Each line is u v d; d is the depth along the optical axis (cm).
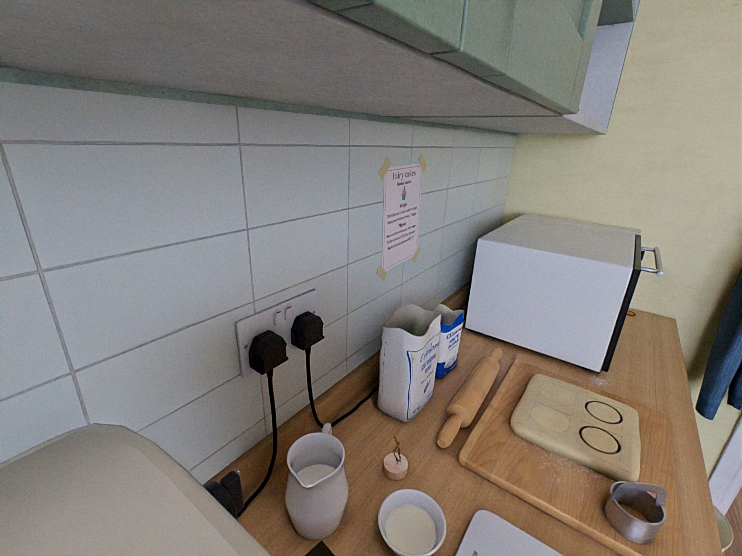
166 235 36.5
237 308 45.9
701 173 103.5
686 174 105.5
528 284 87.2
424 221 83.7
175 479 17.9
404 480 56.8
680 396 78.5
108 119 30.3
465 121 68.7
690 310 113.5
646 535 46.6
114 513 16.0
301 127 47.4
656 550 46.5
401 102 38.7
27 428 30.8
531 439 62.2
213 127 37.8
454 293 112.7
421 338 62.2
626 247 88.5
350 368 72.3
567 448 59.4
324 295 59.8
